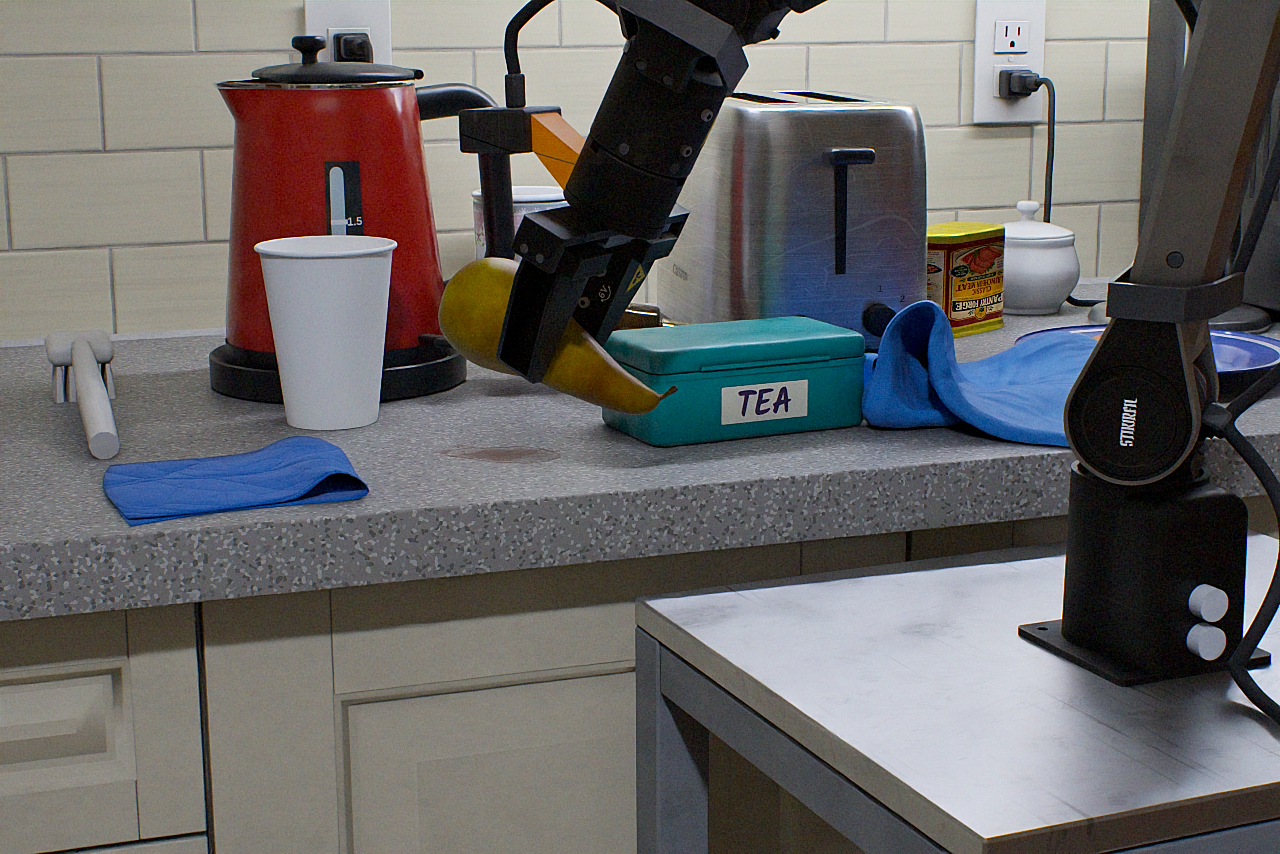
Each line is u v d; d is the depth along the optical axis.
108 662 1.077
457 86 1.424
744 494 1.136
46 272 1.577
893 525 1.171
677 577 1.177
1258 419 1.287
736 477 1.141
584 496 1.104
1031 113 1.823
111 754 1.095
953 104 1.806
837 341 1.250
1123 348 0.935
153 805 1.100
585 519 1.107
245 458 1.182
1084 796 0.816
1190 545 0.944
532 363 1.064
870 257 1.438
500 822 1.172
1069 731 0.888
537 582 1.148
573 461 1.181
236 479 1.131
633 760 1.192
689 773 1.088
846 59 1.763
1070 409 0.951
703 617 1.052
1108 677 0.952
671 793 1.086
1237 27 0.907
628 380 1.095
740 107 1.430
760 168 1.416
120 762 1.095
